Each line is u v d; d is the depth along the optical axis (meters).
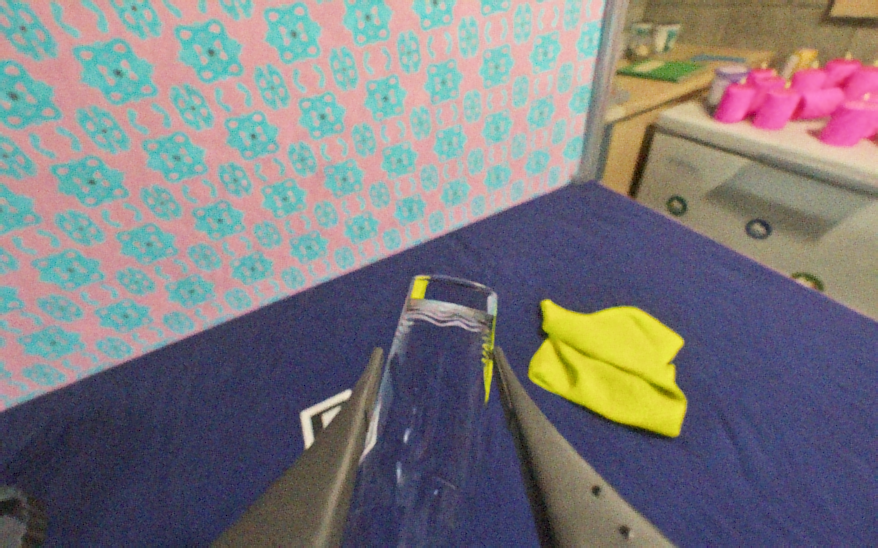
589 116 0.863
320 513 0.101
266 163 0.608
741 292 0.621
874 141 0.847
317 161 0.644
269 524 0.098
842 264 0.889
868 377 0.486
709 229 1.159
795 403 0.474
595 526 0.096
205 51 0.489
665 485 0.426
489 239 0.837
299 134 0.604
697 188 1.141
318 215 0.708
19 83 0.432
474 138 0.762
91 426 0.604
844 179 0.797
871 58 1.087
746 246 1.077
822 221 0.890
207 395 0.618
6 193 0.485
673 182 1.206
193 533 0.459
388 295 0.742
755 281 0.635
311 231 0.722
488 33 0.643
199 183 0.581
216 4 0.466
